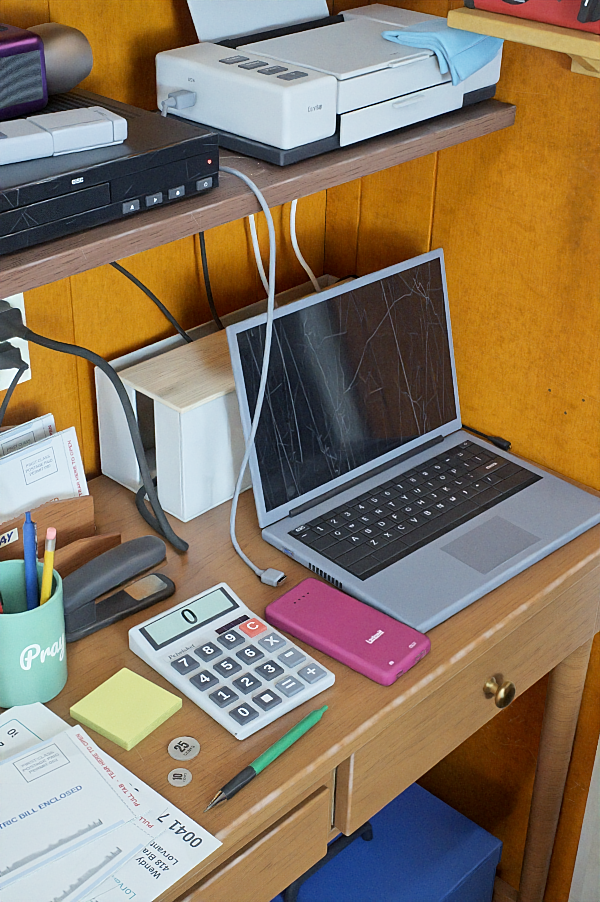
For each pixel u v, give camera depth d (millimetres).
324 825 1030
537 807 1471
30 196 858
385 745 1056
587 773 1489
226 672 1029
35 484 1144
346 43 1124
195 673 1031
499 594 1151
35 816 898
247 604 1130
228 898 961
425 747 1113
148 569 1114
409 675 1054
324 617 1092
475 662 1122
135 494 1278
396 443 1310
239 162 1047
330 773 1004
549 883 1608
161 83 1090
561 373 1303
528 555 1180
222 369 1236
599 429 1295
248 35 1145
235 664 1037
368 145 1093
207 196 977
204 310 1367
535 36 1040
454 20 1088
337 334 1227
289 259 1438
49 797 914
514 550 1186
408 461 1318
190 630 1071
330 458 1249
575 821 1533
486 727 1583
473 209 1305
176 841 892
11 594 1029
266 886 997
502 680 1179
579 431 1314
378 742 1044
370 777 1057
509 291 1311
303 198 1416
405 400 1308
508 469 1307
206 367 1239
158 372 1227
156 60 1084
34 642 976
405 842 1496
